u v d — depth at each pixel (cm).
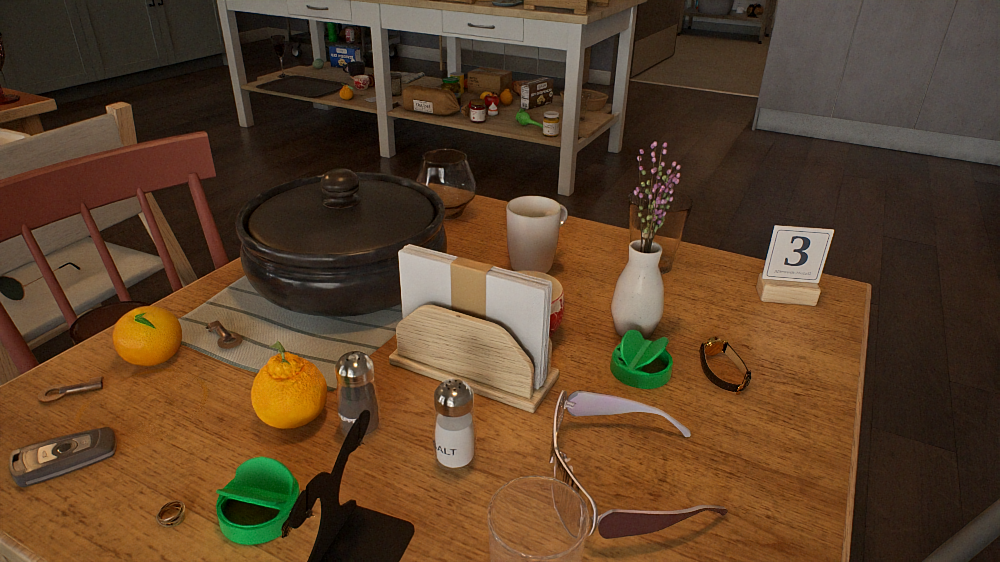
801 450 62.7
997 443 168.9
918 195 310.3
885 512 149.3
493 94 335.6
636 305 74.5
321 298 75.0
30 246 91.8
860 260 253.4
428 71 508.1
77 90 423.2
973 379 191.4
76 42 409.4
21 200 90.0
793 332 79.7
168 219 274.6
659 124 400.1
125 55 439.3
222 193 298.8
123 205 120.3
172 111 406.6
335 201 81.5
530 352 66.2
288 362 60.3
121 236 260.5
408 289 70.1
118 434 63.0
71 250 134.4
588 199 299.8
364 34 552.6
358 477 58.9
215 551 52.1
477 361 67.6
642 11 478.6
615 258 95.2
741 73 519.7
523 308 64.1
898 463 162.4
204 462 60.1
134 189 102.3
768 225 279.2
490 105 335.7
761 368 73.5
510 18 279.1
